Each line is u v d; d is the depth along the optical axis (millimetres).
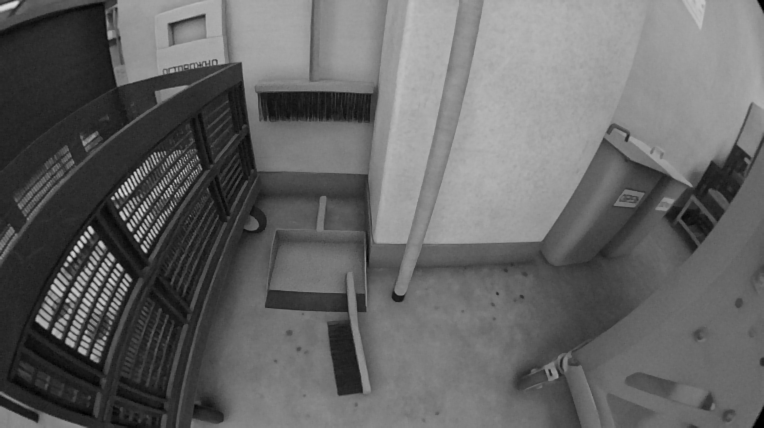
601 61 291
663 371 144
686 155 747
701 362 87
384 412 368
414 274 622
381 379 419
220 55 465
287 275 573
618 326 252
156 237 237
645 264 697
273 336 458
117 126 398
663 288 185
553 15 253
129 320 163
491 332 507
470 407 375
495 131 398
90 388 83
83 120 279
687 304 138
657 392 220
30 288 53
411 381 419
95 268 133
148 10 344
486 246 603
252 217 613
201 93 299
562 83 331
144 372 184
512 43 294
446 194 488
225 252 419
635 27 226
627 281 626
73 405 58
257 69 532
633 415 206
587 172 512
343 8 458
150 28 381
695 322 119
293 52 518
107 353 124
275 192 789
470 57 242
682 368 114
